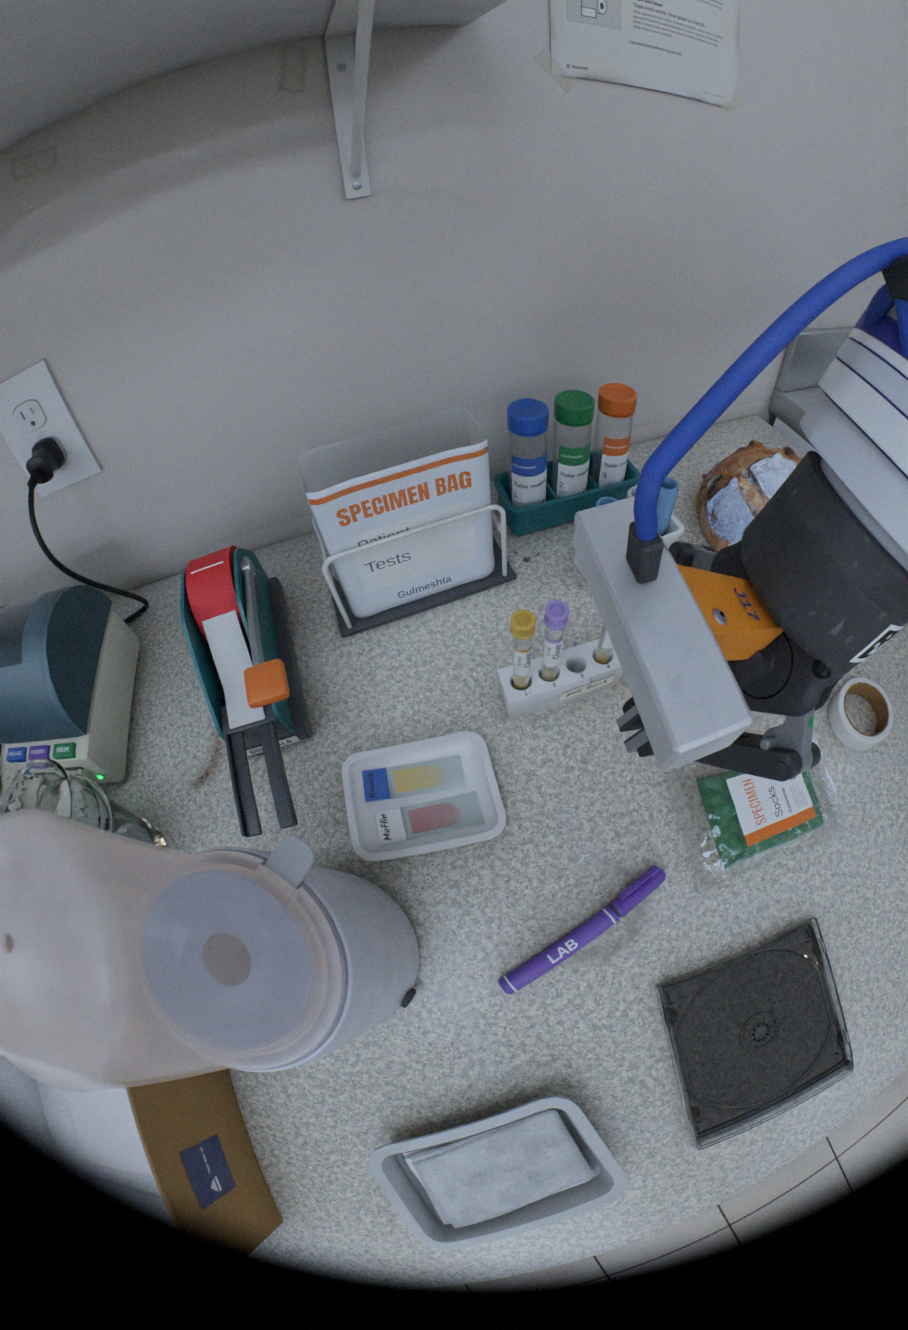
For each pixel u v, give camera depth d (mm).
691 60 275
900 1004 140
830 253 478
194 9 107
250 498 467
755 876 250
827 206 423
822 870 240
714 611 141
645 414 577
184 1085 118
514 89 279
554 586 451
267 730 310
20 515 358
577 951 229
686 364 541
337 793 323
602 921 237
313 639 423
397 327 404
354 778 327
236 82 213
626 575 149
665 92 300
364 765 335
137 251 271
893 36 232
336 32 199
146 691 382
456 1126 144
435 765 336
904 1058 103
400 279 374
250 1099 145
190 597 331
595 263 417
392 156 297
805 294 91
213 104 219
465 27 231
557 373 494
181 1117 95
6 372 272
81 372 310
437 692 382
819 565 131
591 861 279
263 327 359
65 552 410
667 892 255
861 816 260
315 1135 131
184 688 386
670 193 379
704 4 230
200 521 460
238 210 285
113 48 110
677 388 564
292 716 347
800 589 137
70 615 308
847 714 324
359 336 397
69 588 316
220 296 326
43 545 301
